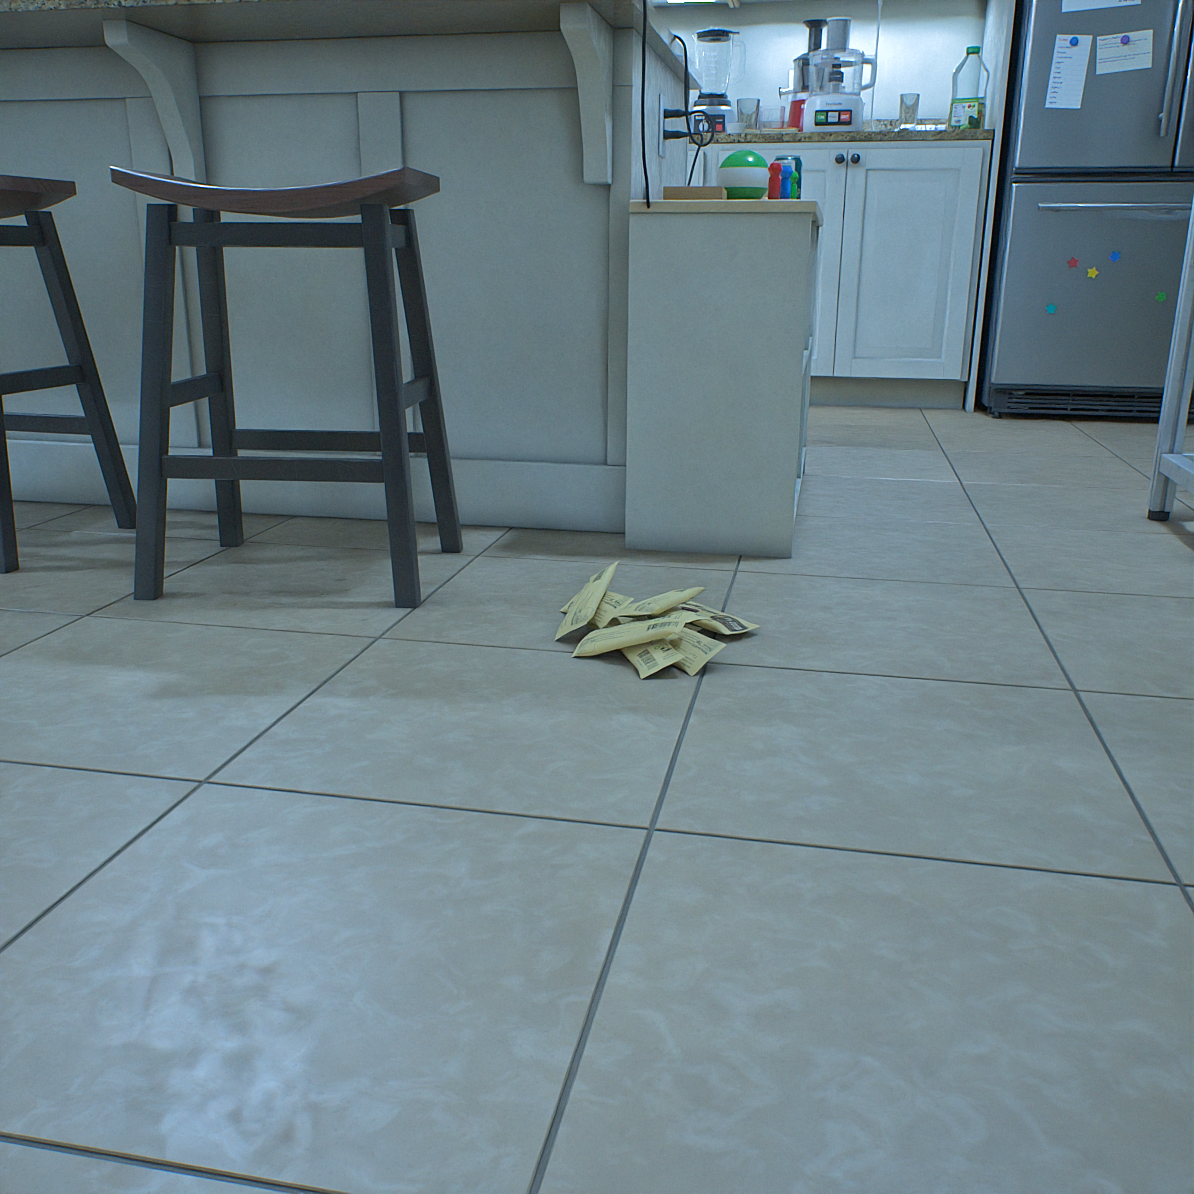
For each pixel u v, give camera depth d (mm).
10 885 939
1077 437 3341
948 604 1719
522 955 849
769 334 1876
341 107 2042
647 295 1898
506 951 854
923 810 1076
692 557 1979
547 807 1078
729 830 1037
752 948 860
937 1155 662
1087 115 3377
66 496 2369
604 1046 752
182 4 1741
